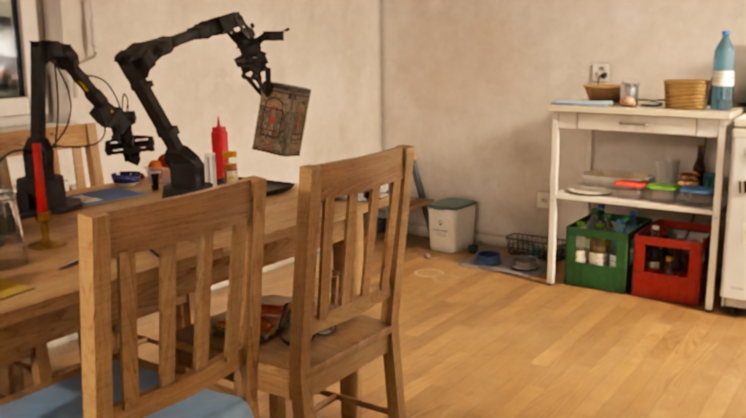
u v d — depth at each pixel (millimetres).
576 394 2668
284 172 4214
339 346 1913
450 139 4666
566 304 3580
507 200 4526
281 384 1804
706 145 3855
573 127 3661
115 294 1593
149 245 1303
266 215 2031
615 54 4030
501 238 4577
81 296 1249
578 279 3827
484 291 3785
